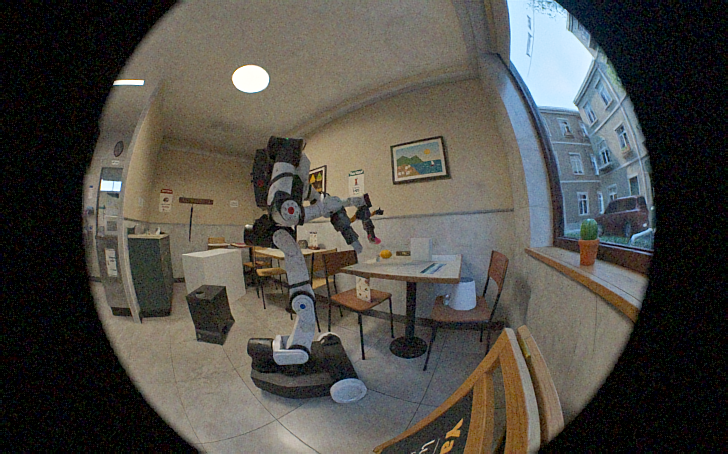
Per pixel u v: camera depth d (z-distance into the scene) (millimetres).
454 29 808
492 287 1179
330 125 2219
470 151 1320
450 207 1420
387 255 1378
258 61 1088
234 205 3022
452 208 1411
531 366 97
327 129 2244
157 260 833
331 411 523
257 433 215
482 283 1232
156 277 777
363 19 831
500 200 1186
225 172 2812
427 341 1209
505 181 1159
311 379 649
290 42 978
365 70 1534
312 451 212
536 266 642
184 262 1234
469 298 916
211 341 812
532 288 651
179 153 1805
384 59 1361
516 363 113
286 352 700
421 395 625
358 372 893
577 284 241
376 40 1095
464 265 1332
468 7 403
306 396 577
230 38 620
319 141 2314
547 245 690
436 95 1462
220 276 1585
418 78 1557
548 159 642
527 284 741
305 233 2377
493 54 771
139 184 752
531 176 762
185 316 973
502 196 1176
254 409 381
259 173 725
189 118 1422
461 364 822
